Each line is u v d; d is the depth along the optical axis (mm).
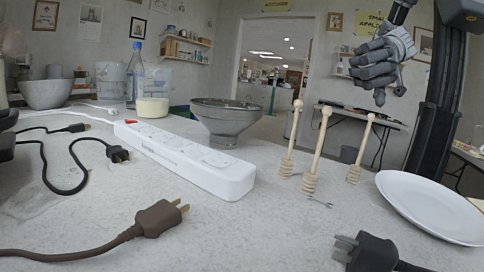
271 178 252
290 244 140
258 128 3800
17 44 985
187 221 153
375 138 2322
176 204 164
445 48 345
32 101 406
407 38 274
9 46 917
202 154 226
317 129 2787
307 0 2424
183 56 2886
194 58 3038
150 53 2462
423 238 134
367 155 2423
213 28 3393
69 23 1396
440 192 209
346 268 112
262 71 14346
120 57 2094
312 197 203
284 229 157
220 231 148
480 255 86
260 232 152
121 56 2101
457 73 338
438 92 390
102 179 186
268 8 2790
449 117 377
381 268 93
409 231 148
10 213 91
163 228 131
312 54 2584
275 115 5746
